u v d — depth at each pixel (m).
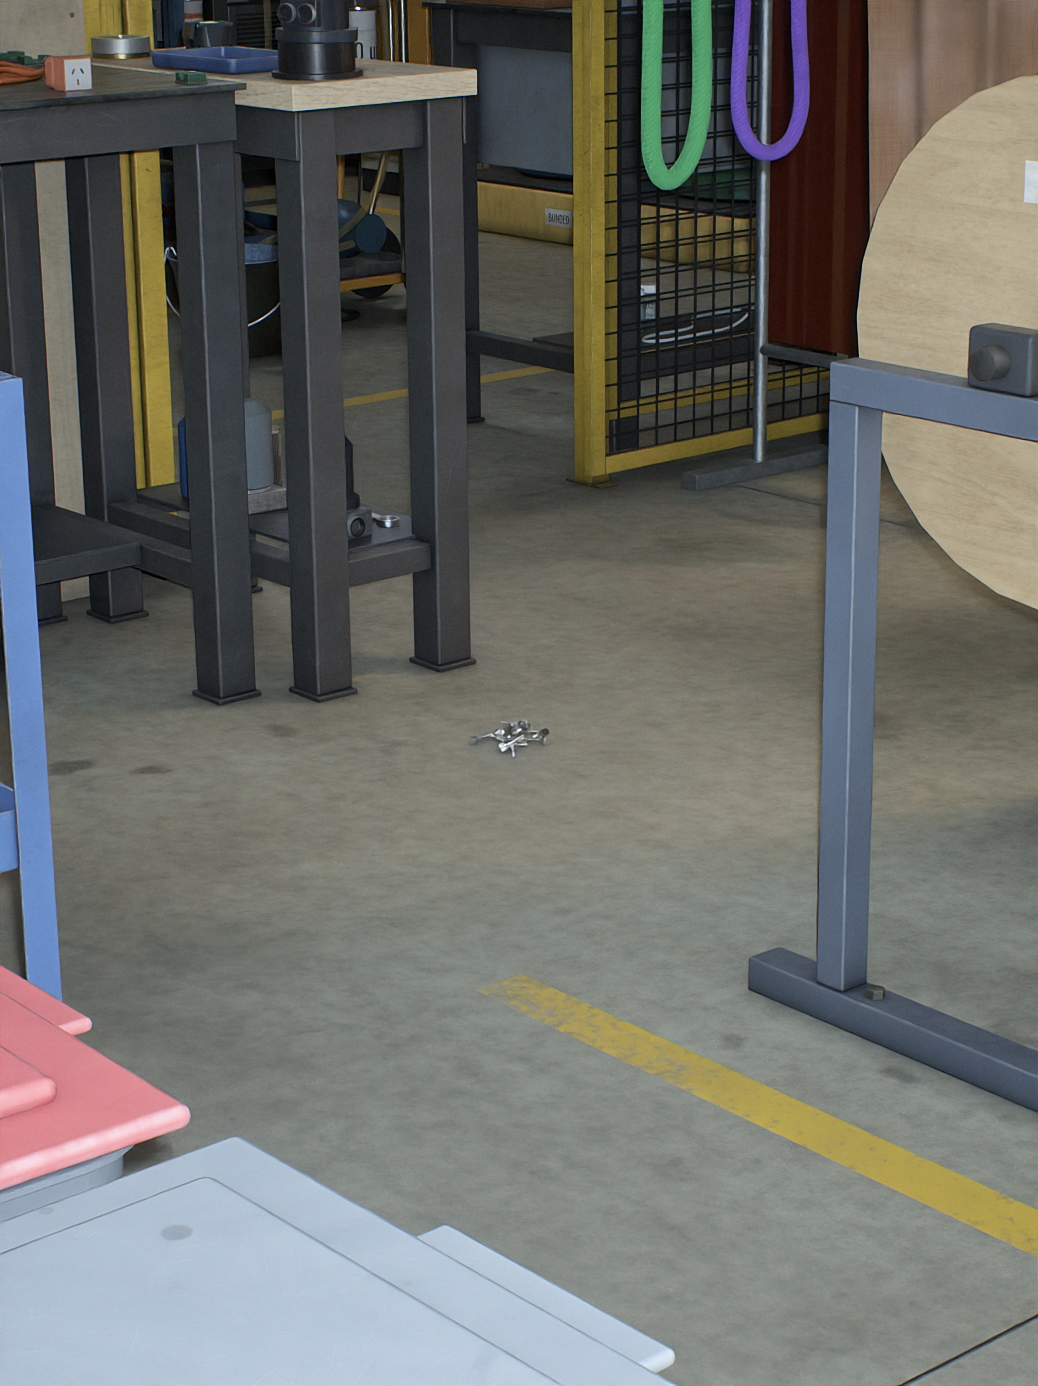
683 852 3.575
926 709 4.127
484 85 5.883
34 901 2.247
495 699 4.195
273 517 4.426
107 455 4.535
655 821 3.685
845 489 2.893
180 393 6.415
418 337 4.206
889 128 3.207
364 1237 1.165
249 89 3.985
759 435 5.543
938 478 2.906
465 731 4.052
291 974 3.215
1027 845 3.586
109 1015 3.112
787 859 3.548
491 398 6.323
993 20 3.099
